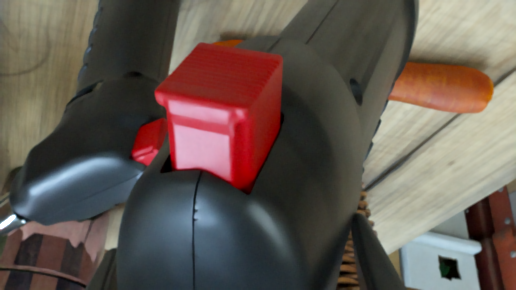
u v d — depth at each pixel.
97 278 0.107
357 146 0.100
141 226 0.082
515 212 1.535
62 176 0.214
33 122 0.420
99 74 0.233
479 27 0.315
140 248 0.084
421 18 0.312
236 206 0.074
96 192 0.219
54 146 0.221
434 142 0.415
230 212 0.074
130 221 0.084
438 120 0.391
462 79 0.328
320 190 0.085
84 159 0.208
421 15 0.310
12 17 0.327
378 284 0.092
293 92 0.085
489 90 0.329
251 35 0.330
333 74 0.095
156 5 0.251
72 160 0.210
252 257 0.077
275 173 0.078
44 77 0.373
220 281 0.080
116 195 0.222
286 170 0.080
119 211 0.543
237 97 0.069
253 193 0.075
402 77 0.327
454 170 0.447
